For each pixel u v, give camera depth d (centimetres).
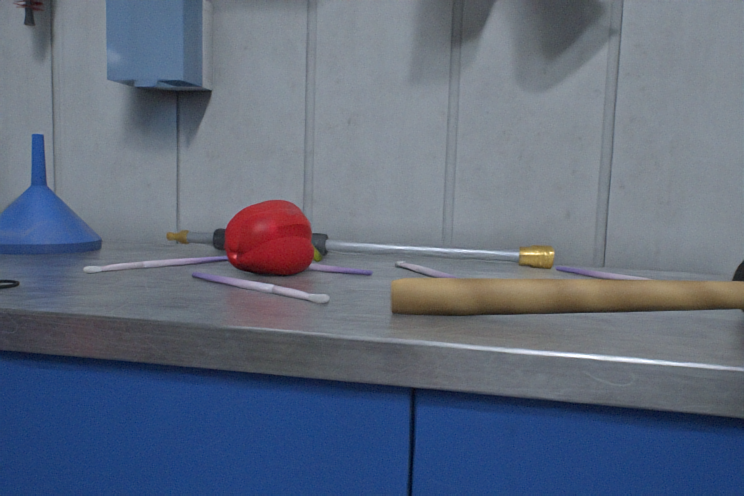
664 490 36.8
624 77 74.3
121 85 86.5
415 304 44.1
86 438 43.8
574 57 75.1
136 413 42.9
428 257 80.8
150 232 87.8
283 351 38.8
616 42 74.5
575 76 75.3
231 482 42.0
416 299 44.0
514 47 76.3
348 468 40.4
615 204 75.9
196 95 84.6
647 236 75.5
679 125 73.7
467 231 79.5
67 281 53.9
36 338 42.0
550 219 77.4
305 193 83.4
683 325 44.1
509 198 78.1
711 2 71.8
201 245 86.5
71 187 89.4
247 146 83.9
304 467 40.9
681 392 34.6
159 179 86.8
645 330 42.0
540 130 76.7
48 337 41.9
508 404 38.0
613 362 35.2
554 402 37.5
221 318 41.4
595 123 75.4
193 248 82.5
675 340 39.5
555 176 76.8
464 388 36.9
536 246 73.5
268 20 81.7
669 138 74.0
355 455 40.2
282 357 38.9
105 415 43.3
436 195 79.8
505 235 78.7
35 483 44.9
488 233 79.0
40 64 88.5
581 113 75.6
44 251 71.2
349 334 38.2
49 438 44.4
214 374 41.5
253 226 57.6
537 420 37.8
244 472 41.8
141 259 69.8
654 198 75.0
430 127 79.1
